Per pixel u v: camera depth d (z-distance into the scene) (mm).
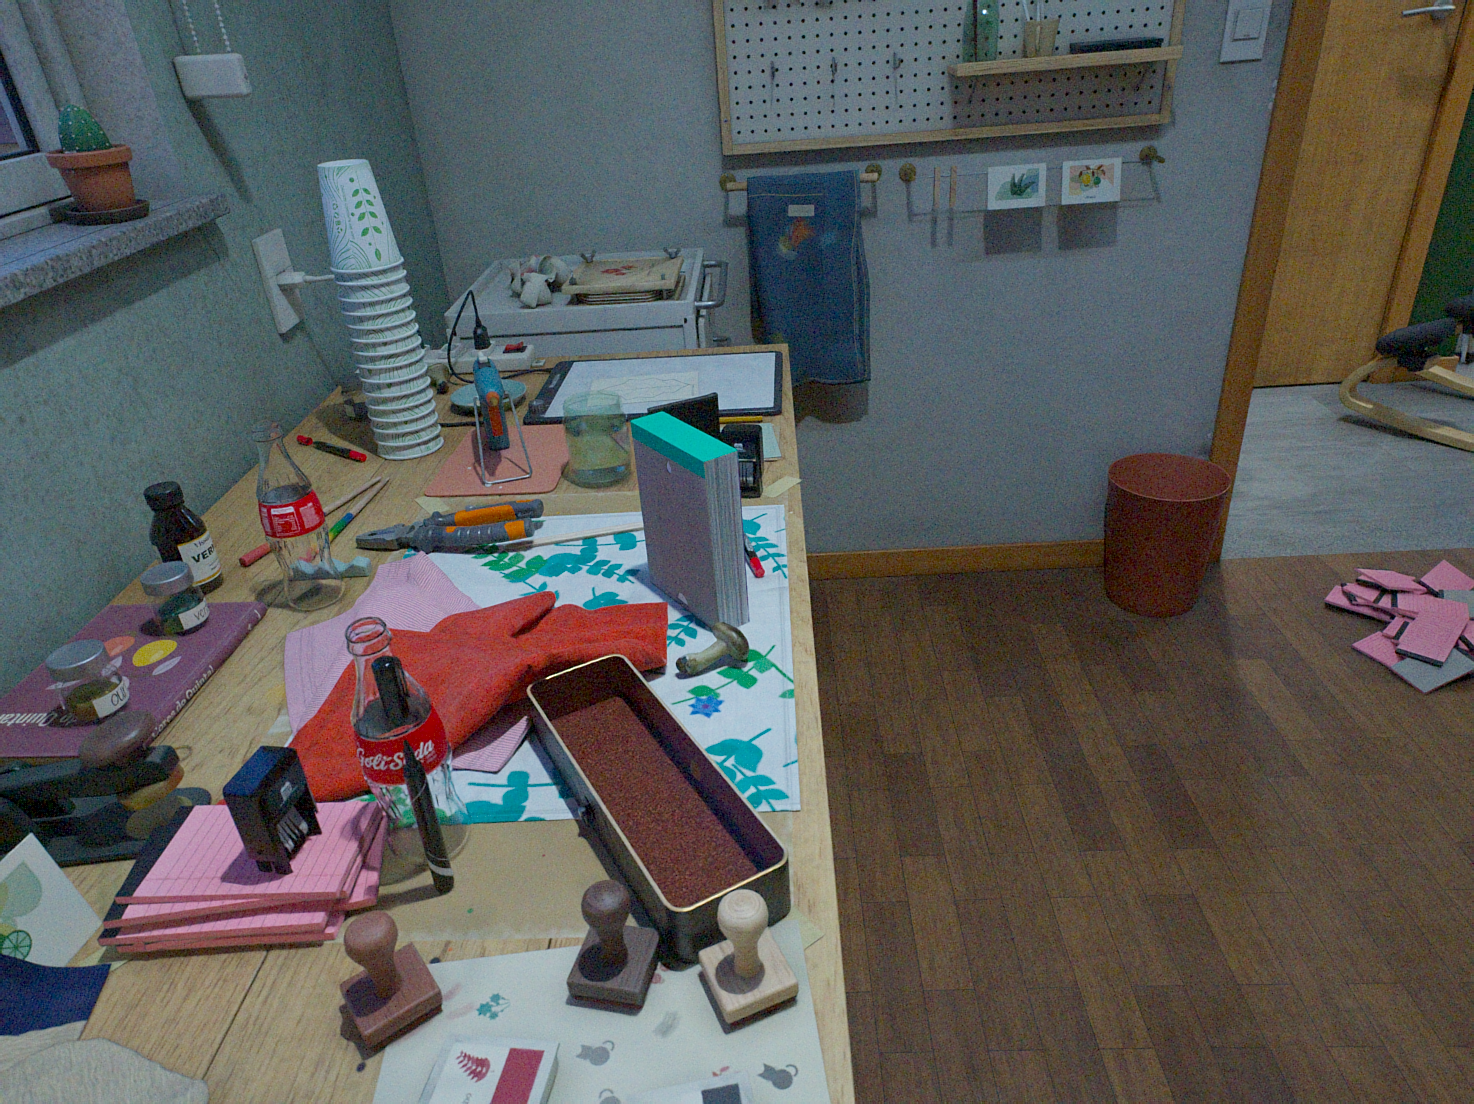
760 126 1905
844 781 1784
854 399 2185
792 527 1024
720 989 537
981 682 2007
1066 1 1802
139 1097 524
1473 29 2750
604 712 770
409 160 1904
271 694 829
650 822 665
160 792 672
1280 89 1874
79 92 1118
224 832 641
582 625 870
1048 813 1688
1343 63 2805
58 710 805
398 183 1840
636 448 873
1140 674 1999
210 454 1191
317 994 573
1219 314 2086
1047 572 2355
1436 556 2311
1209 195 1976
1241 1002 1369
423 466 1222
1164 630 2124
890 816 1703
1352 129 2883
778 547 986
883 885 1576
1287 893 1520
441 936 601
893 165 1957
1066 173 1884
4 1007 565
